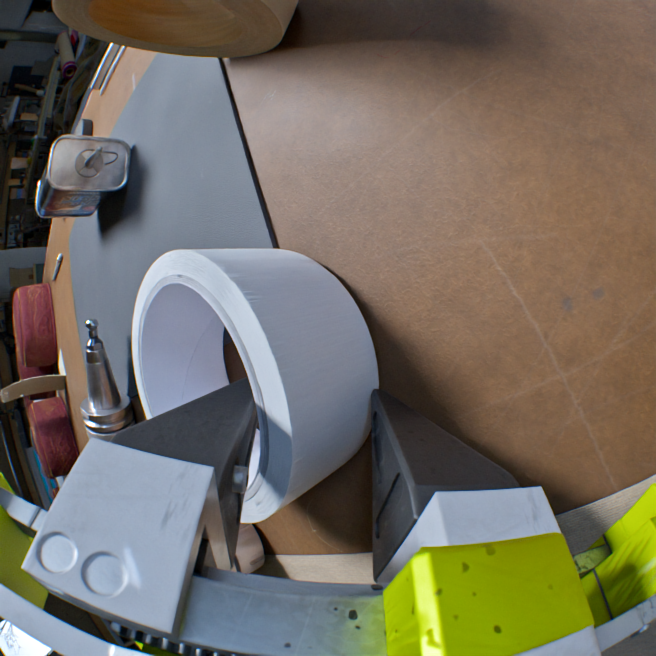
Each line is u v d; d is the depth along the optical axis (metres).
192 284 0.104
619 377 0.073
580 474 0.082
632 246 0.067
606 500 0.074
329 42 0.116
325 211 0.129
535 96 0.075
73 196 0.227
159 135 0.206
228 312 0.095
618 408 0.074
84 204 0.258
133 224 0.240
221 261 0.099
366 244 0.121
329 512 0.148
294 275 0.112
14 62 2.985
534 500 0.050
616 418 0.074
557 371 0.086
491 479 0.067
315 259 0.135
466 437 0.106
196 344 0.162
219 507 0.055
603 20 0.050
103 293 0.305
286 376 0.088
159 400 0.146
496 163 0.088
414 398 0.116
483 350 0.100
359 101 0.113
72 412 0.572
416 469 0.070
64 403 0.643
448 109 0.094
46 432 0.568
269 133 0.143
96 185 0.224
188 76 0.180
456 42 0.085
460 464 0.073
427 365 0.112
